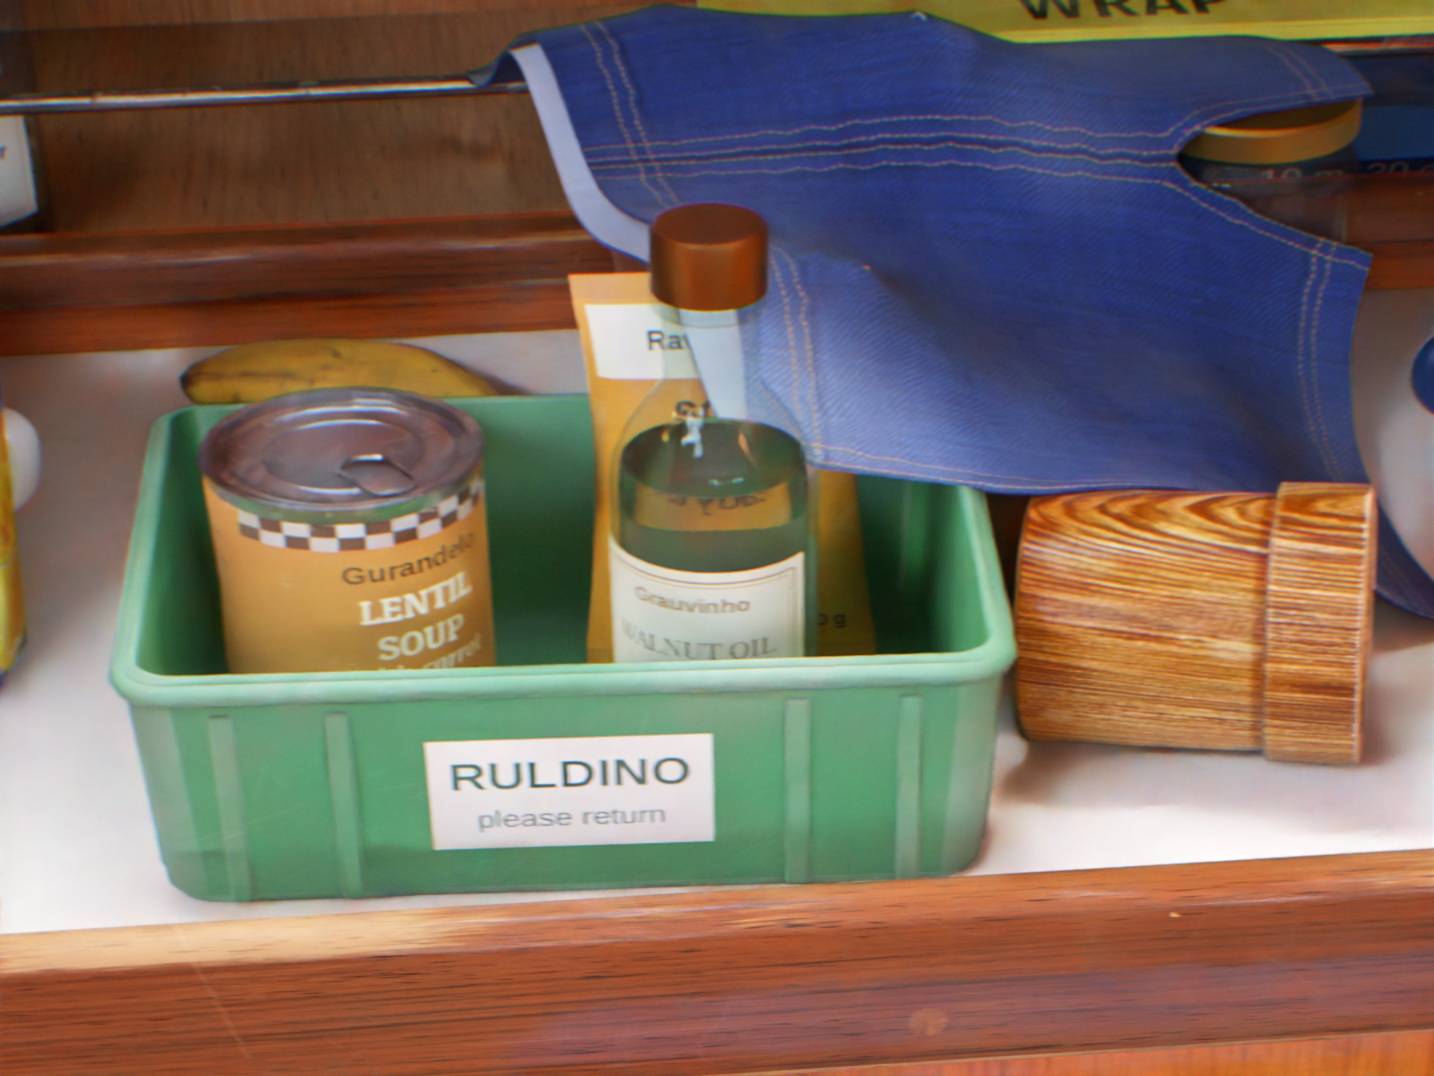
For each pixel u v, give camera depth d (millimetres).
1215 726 1089
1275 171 1379
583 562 1176
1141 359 1198
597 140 1183
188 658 1118
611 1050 1018
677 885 1068
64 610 1200
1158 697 1083
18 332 1338
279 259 1315
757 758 1036
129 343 1345
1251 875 1008
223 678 1008
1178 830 1094
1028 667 1084
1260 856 1083
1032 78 1219
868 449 1087
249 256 1313
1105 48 1286
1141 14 1437
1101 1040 1033
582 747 1029
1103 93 1225
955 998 1018
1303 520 1071
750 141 1193
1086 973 1017
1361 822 1097
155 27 1563
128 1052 1001
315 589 1045
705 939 996
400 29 1560
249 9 1564
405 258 1319
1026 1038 1030
